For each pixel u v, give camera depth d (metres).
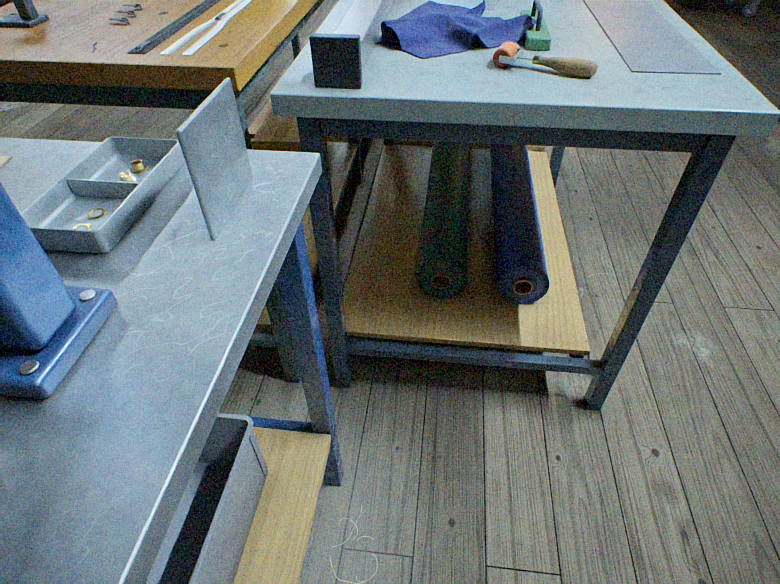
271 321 1.264
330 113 0.831
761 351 1.510
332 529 1.142
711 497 1.187
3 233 0.343
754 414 1.351
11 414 0.376
